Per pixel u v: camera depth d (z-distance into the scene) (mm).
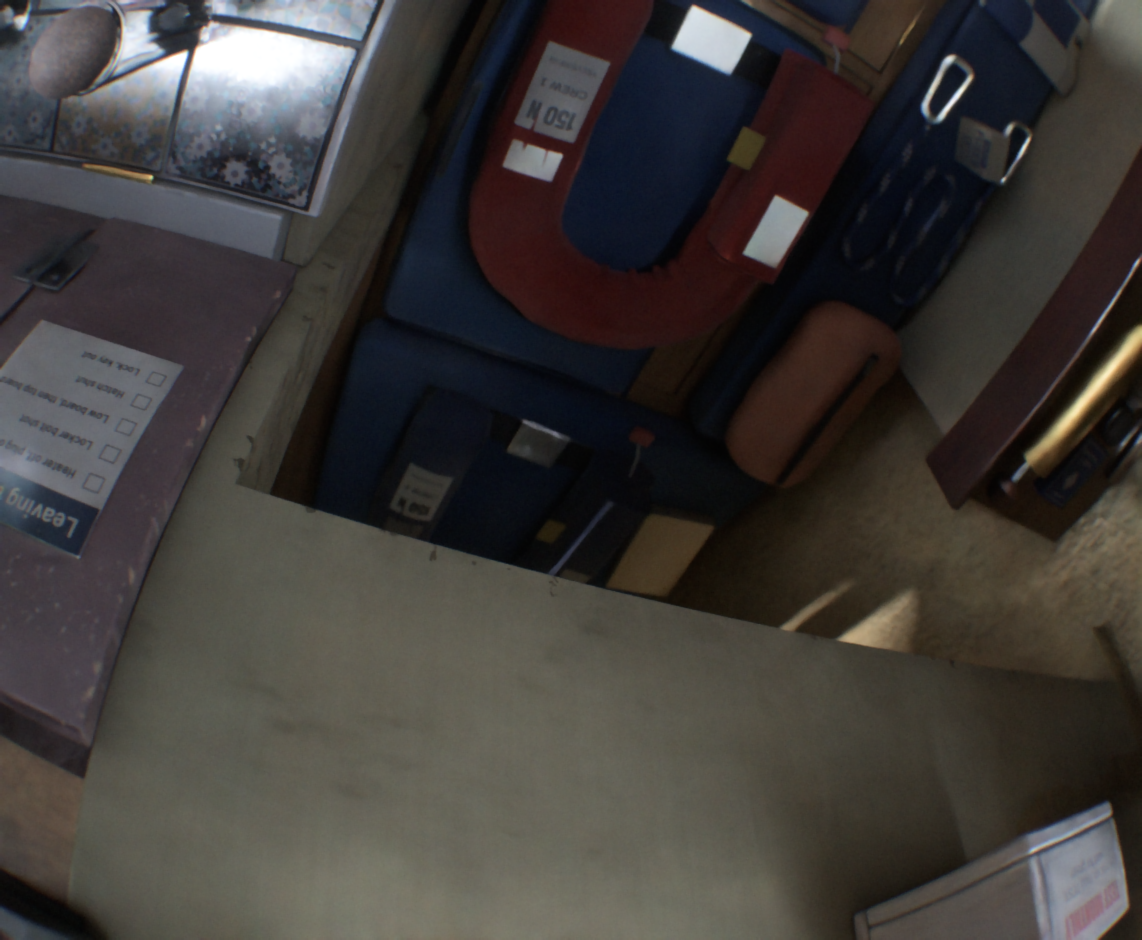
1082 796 339
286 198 317
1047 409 524
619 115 615
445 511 981
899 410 890
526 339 796
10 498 167
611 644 278
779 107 553
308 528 251
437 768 205
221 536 228
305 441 974
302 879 155
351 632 228
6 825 107
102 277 265
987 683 385
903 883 237
